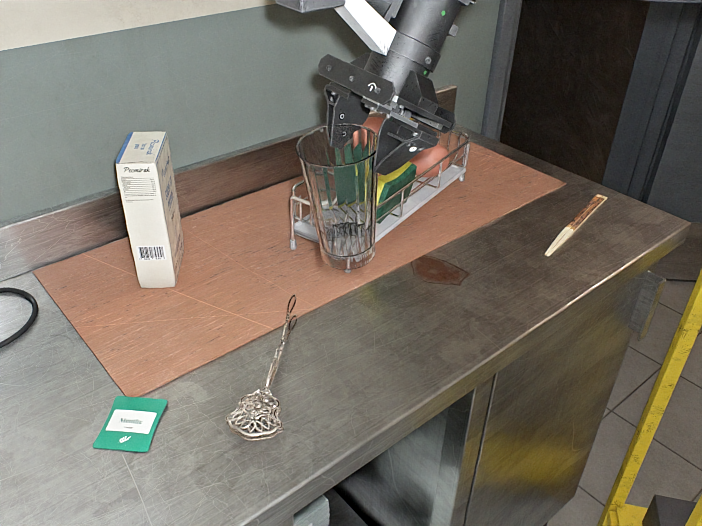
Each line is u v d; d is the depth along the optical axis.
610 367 1.245
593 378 1.206
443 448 0.981
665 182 2.232
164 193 0.831
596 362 1.174
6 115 0.826
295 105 1.123
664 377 1.257
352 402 0.732
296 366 0.777
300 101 1.126
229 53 0.994
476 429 0.936
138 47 0.898
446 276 0.934
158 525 0.602
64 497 0.624
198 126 1.016
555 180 1.180
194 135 1.019
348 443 0.684
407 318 0.855
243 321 0.838
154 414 0.705
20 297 0.875
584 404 1.244
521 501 1.263
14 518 0.605
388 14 0.555
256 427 0.678
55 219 0.913
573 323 1.009
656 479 1.732
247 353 0.794
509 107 2.752
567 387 1.131
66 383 0.747
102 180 0.952
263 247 0.981
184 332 0.819
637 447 1.374
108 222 0.970
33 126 0.854
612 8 2.262
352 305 0.875
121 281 0.904
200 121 1.015
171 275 0.882
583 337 1.068
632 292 1.127
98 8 0.840
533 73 2.601
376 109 0.575
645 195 2.296
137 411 0.707
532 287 0.917
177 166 1.025
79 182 0.931
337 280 0.916
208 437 0.687
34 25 0.801
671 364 1.236
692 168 2.195
